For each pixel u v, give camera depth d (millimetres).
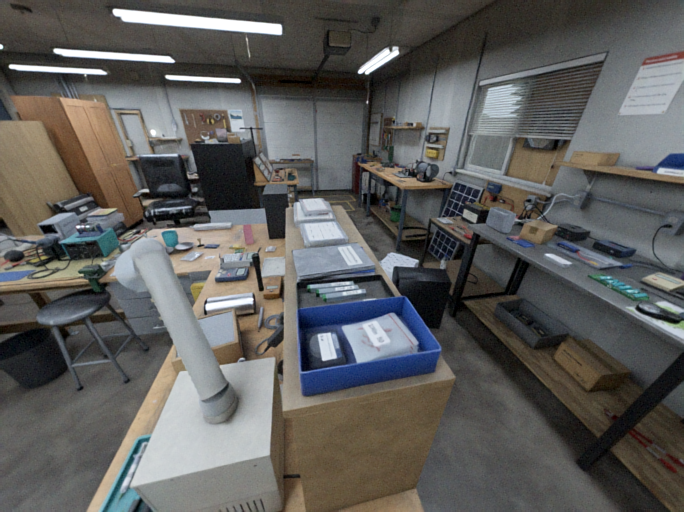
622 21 1470
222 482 401
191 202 3689
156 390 723
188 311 421
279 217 1623
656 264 1358
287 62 4684
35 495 1152
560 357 1595
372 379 339
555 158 1985
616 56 1507
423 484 1201
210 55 4299
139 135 5248
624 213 1526
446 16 2635
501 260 2469
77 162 3151
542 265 1333
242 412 447
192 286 1275
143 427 635
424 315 2064
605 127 1583
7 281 1196
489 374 1738
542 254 1446
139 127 5185
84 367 1747
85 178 3246
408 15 2622
